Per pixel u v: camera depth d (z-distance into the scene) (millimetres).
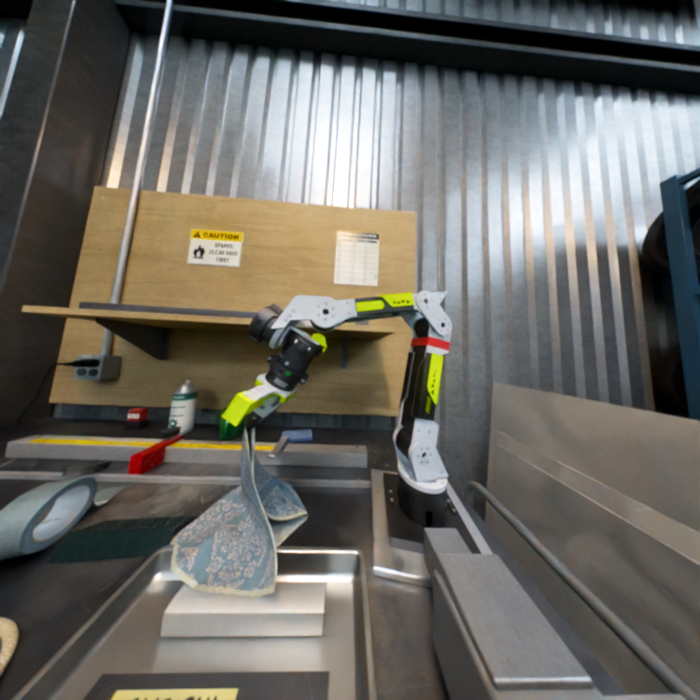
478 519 315
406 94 932
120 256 694
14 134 647
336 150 888
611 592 340
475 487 514
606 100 982
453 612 137
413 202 874
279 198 858
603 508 365
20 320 633
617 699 77
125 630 171
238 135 873
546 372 819
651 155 959
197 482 363
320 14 915
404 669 160
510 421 593
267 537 214
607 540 354
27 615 180
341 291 744
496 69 959
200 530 266
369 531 283
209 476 371
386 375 718
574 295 873
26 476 351
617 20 1041
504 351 820
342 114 905
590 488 389
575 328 861
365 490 368
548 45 970
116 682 143
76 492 277
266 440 550
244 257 741
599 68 939
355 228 774
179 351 694
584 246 890
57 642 165
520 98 978
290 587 193
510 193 901
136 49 895
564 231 893
